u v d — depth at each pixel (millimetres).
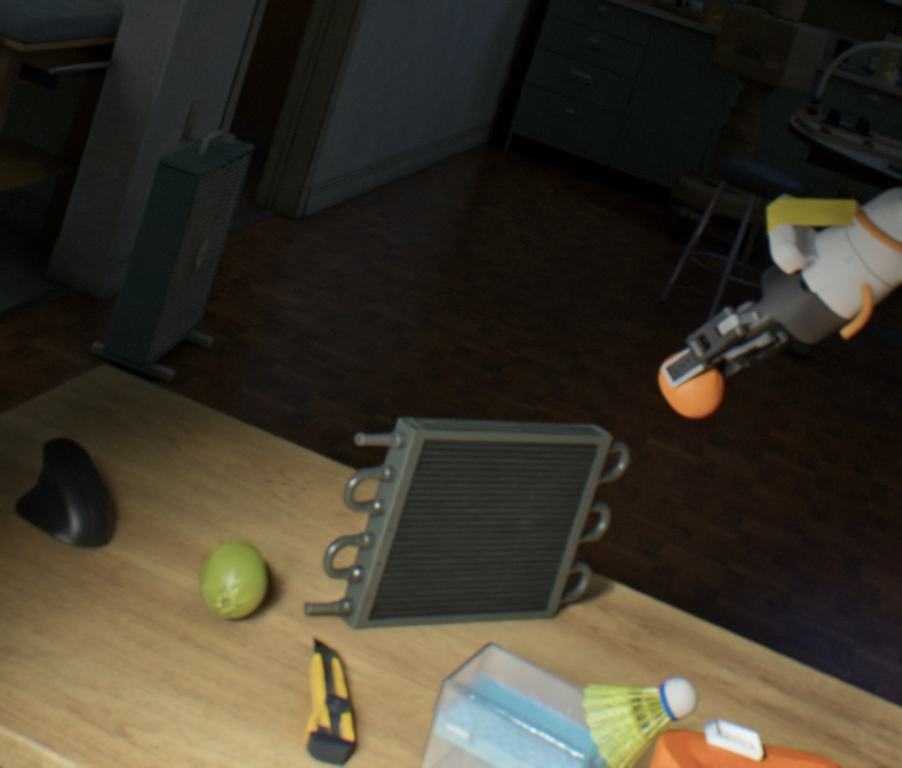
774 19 8004
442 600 1698
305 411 4468
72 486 1650
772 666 1843
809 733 1718
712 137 8730
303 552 1764
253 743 1399
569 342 5852
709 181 8211
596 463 1767
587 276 6864
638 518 4446
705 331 1615
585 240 7506
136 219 4917
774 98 8637
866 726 1774
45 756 1307
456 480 1664
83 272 4850
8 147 5048
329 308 5404
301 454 2014
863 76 8532
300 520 1836
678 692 1356
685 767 1330
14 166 4868
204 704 1433
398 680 1568
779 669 1841
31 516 1647
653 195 8895
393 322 5463
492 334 5667
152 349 4353
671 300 6898
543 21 9509
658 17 8809
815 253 1585
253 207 6341
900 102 8463
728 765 1375
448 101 8074
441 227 6928
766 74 8000
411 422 1638
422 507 1649
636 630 1825
